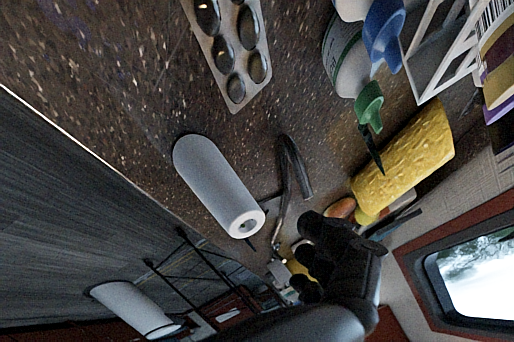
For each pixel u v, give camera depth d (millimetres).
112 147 115
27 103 85
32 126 548
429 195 498
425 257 693
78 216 868
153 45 87
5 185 643
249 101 127
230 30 93
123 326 2224
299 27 104
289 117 152
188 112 117
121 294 1512
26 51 73
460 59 129
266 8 92
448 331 837
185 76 101
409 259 724
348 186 323
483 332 660
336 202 357
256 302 3871
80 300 1546
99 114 99
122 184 826
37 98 85
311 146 193
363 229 526
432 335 990
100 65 85
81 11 71
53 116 92
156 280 1859
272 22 98
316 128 175
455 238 511
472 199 423
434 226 548
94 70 85
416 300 882
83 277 1291
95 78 88
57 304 1446
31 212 759
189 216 205
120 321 2259
